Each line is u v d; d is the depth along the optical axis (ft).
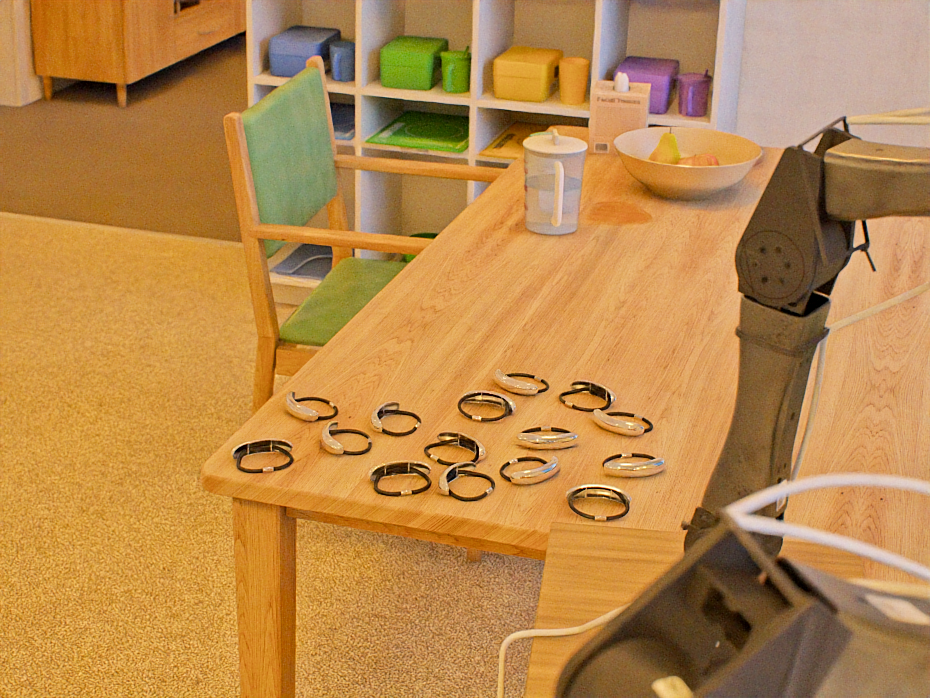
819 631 2.317
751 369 4.391
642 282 9.051
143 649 10.186
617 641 2.497
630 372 7.907
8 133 20.743
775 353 4.335
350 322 8.397
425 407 7.477
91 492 12.048
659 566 5.337
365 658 10.162
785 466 4.563
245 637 7.192
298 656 10.162
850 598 2.462
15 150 20.061
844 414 7.531
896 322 8.603
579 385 7.691
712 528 2.512
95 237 17.210
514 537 6.487
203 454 12.663
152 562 11.154
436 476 6.854
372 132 14.861
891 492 6.833
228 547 11.367
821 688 2.392
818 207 4.137
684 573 2.492
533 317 8.529
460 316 8.514
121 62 21.753
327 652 10.211
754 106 14.712
